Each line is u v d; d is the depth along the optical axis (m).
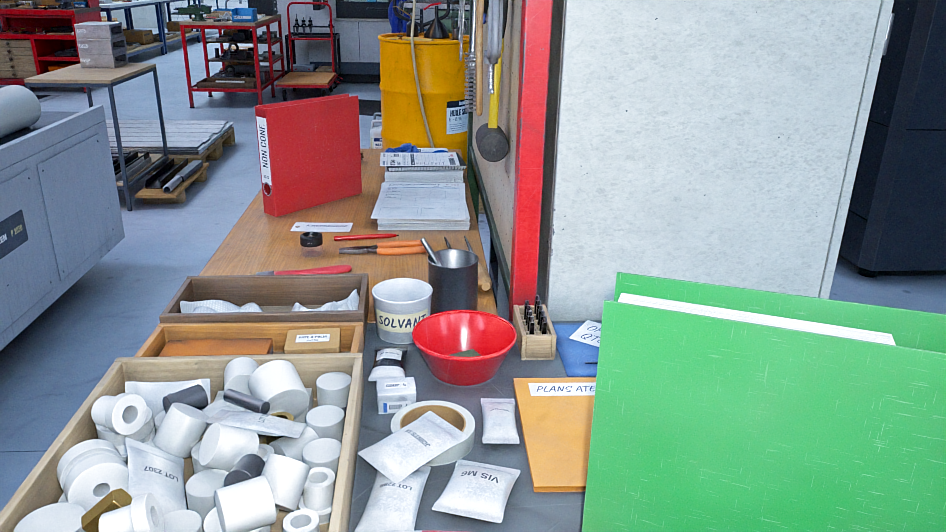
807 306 0.607
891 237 3.573
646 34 1.077
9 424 2.389
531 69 1.081
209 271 1.401
